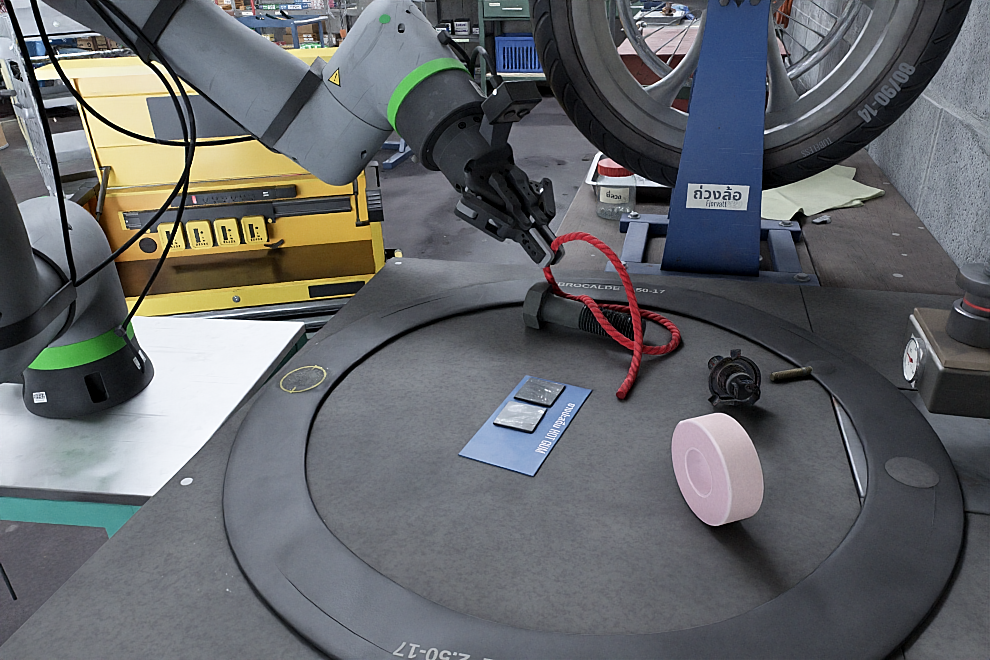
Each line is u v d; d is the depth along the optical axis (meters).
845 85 0.852
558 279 0.820
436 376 0.648
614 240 1.079
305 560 0.448
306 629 0.403
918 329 0.525
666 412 0.588
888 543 0.447
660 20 3.405
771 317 0.722
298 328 1.110
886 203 1.196
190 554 0.462
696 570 0.438
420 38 0.769
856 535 0.454
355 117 0.815
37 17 0.716
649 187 1.231
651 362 0.660
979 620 0.401
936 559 0.435
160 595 0.433
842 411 0.582
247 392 0.952
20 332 0.710
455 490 0.510
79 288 0.817
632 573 0.438
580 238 0.691
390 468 0.534
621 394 0.604
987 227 0.886
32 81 0.720
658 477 0.516
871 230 1.086
